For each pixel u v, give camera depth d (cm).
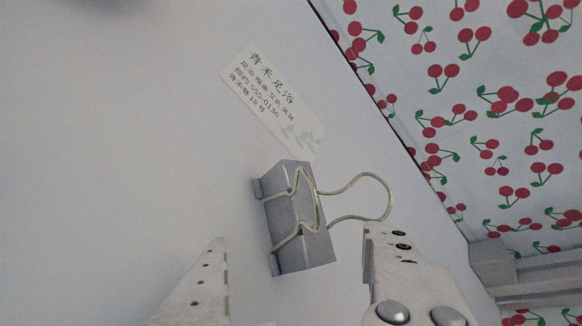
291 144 22.0
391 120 37.2
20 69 11.9
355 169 27.4
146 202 13.4
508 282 38.1
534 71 30.0
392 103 36.1
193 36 19.1
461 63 31.6
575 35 27.5
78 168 12.0
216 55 20.0
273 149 20.6
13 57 11.9
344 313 19.7
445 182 39.1
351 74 34.6
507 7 28.2
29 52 12.3
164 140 15.1
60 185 11.4
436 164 38.5
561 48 28.3
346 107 30.6
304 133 23.6
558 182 34.0
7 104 11.2
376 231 12.6
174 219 14.0
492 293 39.6
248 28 23.6
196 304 8.3
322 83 28.9
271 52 24.7
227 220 16.0
